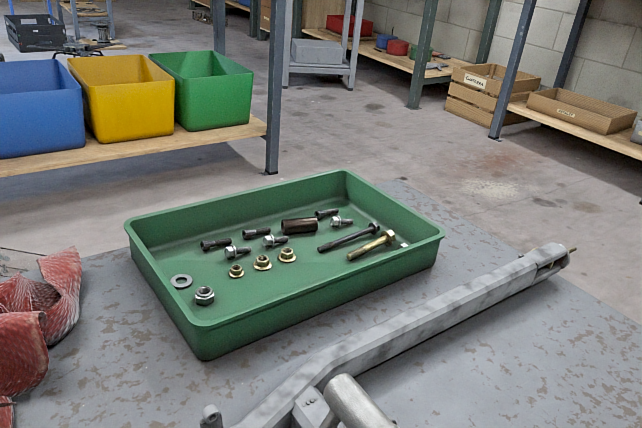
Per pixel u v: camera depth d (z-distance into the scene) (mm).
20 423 398
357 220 711
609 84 2629
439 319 499
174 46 3859
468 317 534
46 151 1653
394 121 2777
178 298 466
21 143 1598
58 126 1635
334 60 3148
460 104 2917
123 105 1720
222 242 622
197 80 1823
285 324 506
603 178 2330
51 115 1606
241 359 474
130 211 1732
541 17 2849
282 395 396
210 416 354
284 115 2711
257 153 2246
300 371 418
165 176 1980
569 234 1850
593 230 1891
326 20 3801
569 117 2413
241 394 440
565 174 2333
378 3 3886
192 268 584
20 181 1849
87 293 536
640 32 2458
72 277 526
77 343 474
